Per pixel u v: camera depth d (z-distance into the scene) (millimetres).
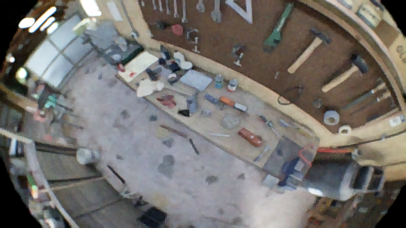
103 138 1821
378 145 377
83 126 1878
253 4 392
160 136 1886
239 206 1481
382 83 177
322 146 1078
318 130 933
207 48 896
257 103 1135
